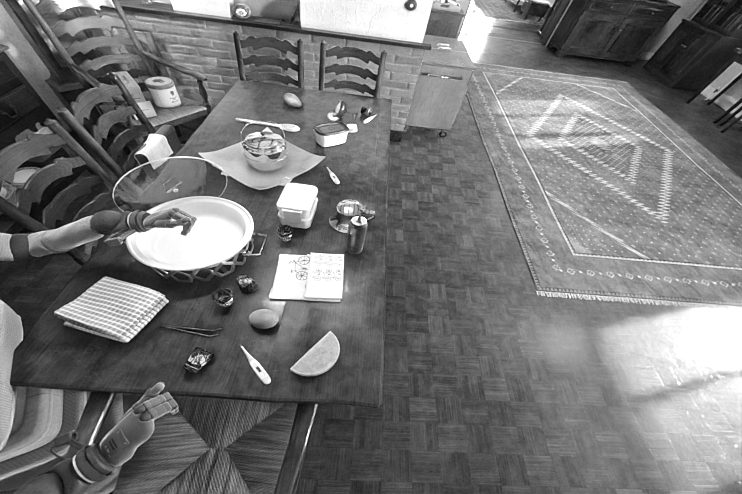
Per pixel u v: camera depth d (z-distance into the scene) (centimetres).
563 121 357.4
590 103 401.2
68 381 72.4
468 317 177.1
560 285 199.1
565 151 312.6
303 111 165.5
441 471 128.5
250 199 118.0
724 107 441.7
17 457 84.4
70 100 217.4
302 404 81.0
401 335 165.5
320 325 88.2
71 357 75.8
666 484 134.3
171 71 242.6
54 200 112.1
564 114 370.3
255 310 89.0
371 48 224.3
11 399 70.6
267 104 166.2
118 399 115.2
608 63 525.0
